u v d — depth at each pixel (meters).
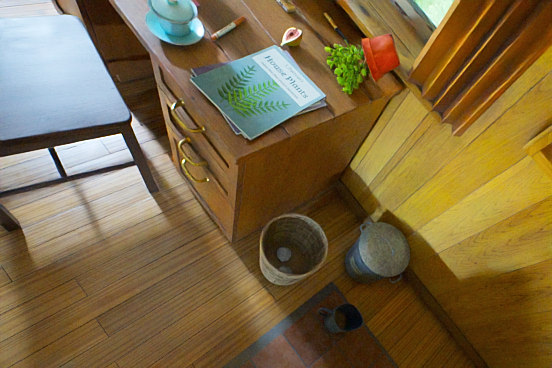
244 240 1.400
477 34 0.754
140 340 1.131
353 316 1.351
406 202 1.365
